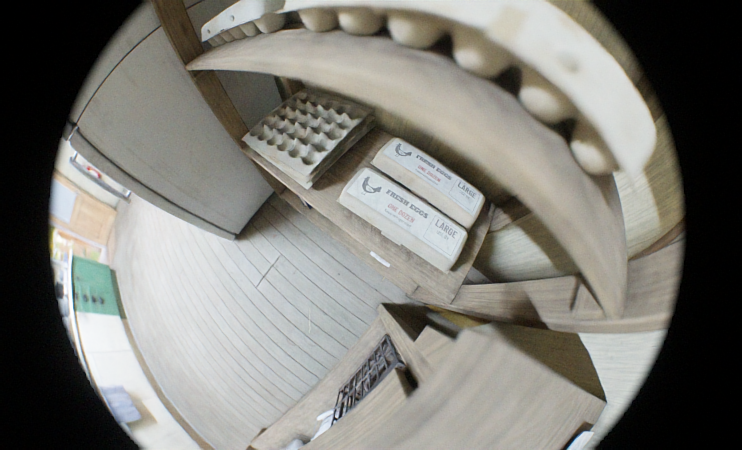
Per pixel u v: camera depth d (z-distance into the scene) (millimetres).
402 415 70
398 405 126
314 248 944
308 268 910
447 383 69
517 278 668
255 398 630
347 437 120
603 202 53
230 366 688
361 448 58
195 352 674
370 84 72
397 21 64
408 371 211
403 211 378
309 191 469
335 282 893
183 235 933
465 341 86
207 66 127
